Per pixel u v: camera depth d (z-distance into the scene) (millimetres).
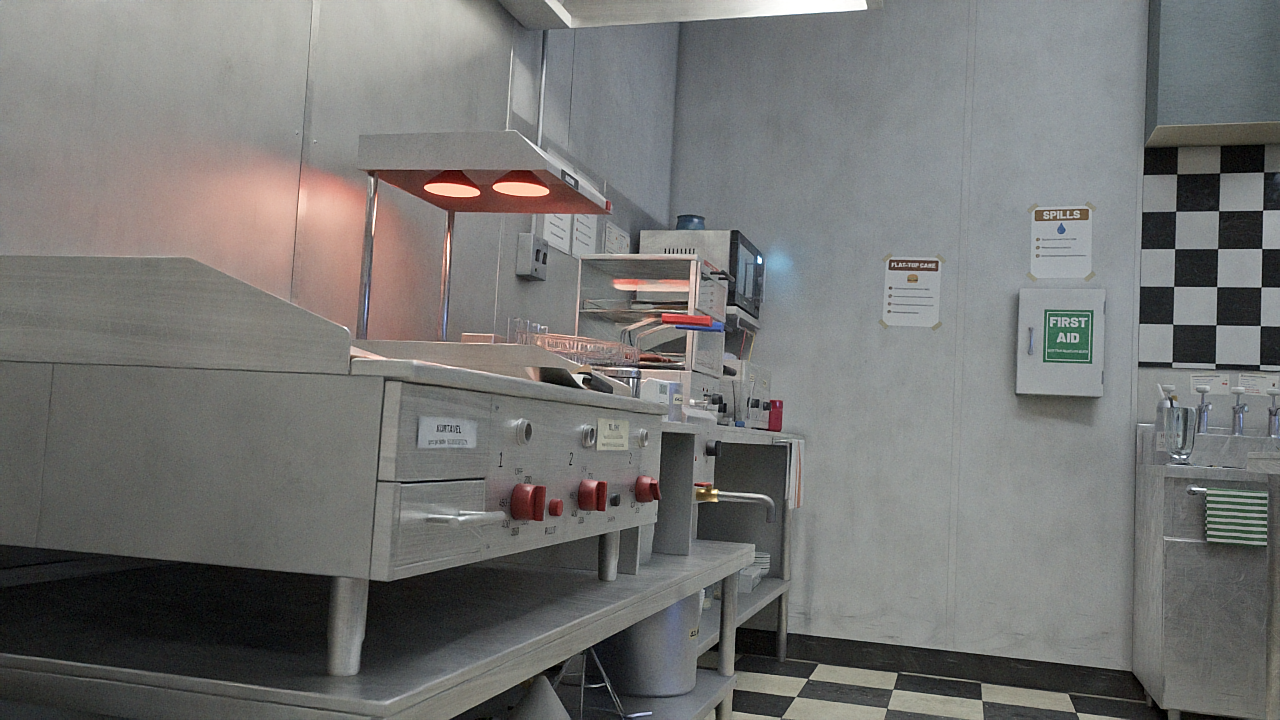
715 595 3632
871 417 4316
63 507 1109
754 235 4515
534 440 1325
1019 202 4223
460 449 1131
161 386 1087
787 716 3411
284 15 2013
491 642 1247
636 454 1740
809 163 4473
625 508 1692
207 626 1258
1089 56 4195
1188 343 4009
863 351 4347
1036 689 4037
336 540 1017
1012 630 4103
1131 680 3974
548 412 1366
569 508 1451
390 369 1015
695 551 2384
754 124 4555
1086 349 3990
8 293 1151
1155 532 3575
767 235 4499
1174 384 4016
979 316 4230
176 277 1093
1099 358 3976
